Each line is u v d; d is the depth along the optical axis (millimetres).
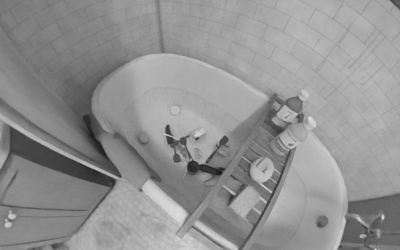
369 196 453
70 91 494
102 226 753
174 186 731
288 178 783
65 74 412
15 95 104
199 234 312
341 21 167
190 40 660
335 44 242
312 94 462
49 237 402
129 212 832
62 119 323
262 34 413
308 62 375
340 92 350
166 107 1022
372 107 259
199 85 796
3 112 81
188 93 900
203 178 846
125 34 539
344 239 488
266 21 355
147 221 823
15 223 189
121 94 707
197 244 790
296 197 717
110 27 438
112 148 395
